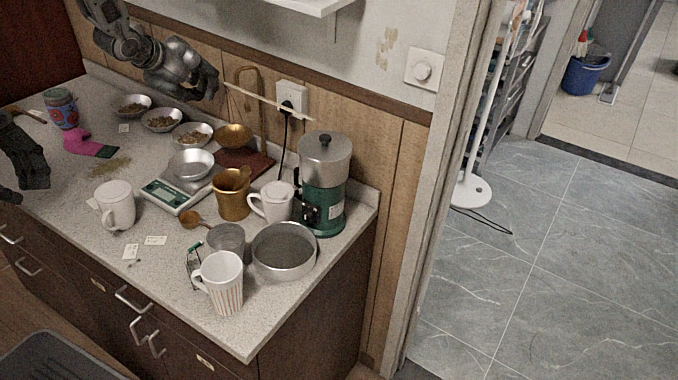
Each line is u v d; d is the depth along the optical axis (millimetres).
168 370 1431
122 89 1758
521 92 2924
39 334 1616
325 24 1125
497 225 2529
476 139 2490
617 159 3046
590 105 3564
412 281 1444
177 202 1273
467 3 906
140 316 1290
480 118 2420
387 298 1568
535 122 3086
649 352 2002
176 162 1364
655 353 2000
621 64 3541
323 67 1198
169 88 1234
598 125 3353
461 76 994
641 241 2497
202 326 1030
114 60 1716
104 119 1612
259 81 1297
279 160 1466
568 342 2015
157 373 1525
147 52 1111
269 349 1068
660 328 2095
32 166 1207
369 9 1039
